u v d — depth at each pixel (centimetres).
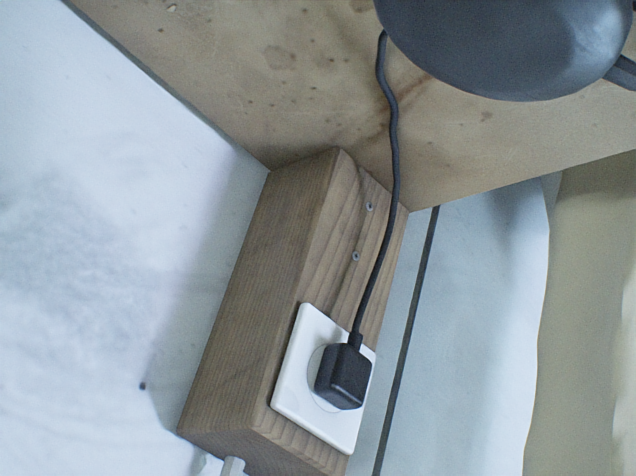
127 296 65.9
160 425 65.6
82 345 62.3
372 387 83.8
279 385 60.6
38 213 61.9
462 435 92.5
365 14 59.5
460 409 93.2
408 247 92.5
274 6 61.0
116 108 68.7
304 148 73.6
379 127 68.9
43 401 59.3
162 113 72.0
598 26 35.5
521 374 103.3
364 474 80.5
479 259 101.9
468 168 70.4
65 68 66.1
